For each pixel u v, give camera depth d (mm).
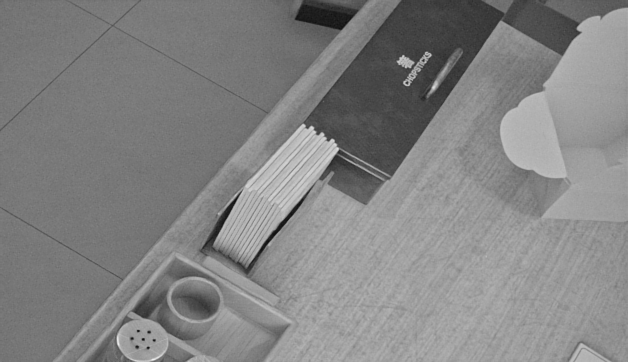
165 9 1949
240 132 1855
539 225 1006
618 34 929
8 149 1735
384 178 923
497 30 1117
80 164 1752
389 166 922
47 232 1680
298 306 906
